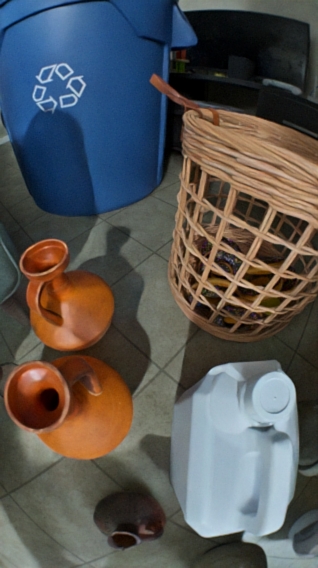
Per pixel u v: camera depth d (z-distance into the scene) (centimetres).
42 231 66.9
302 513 13.8
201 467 14.1
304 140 29.9
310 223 16.9
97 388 24.0
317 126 42.3
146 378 38.6
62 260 25.4
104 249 60.4
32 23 15.4
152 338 43.9
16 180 99.0
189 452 16.1
